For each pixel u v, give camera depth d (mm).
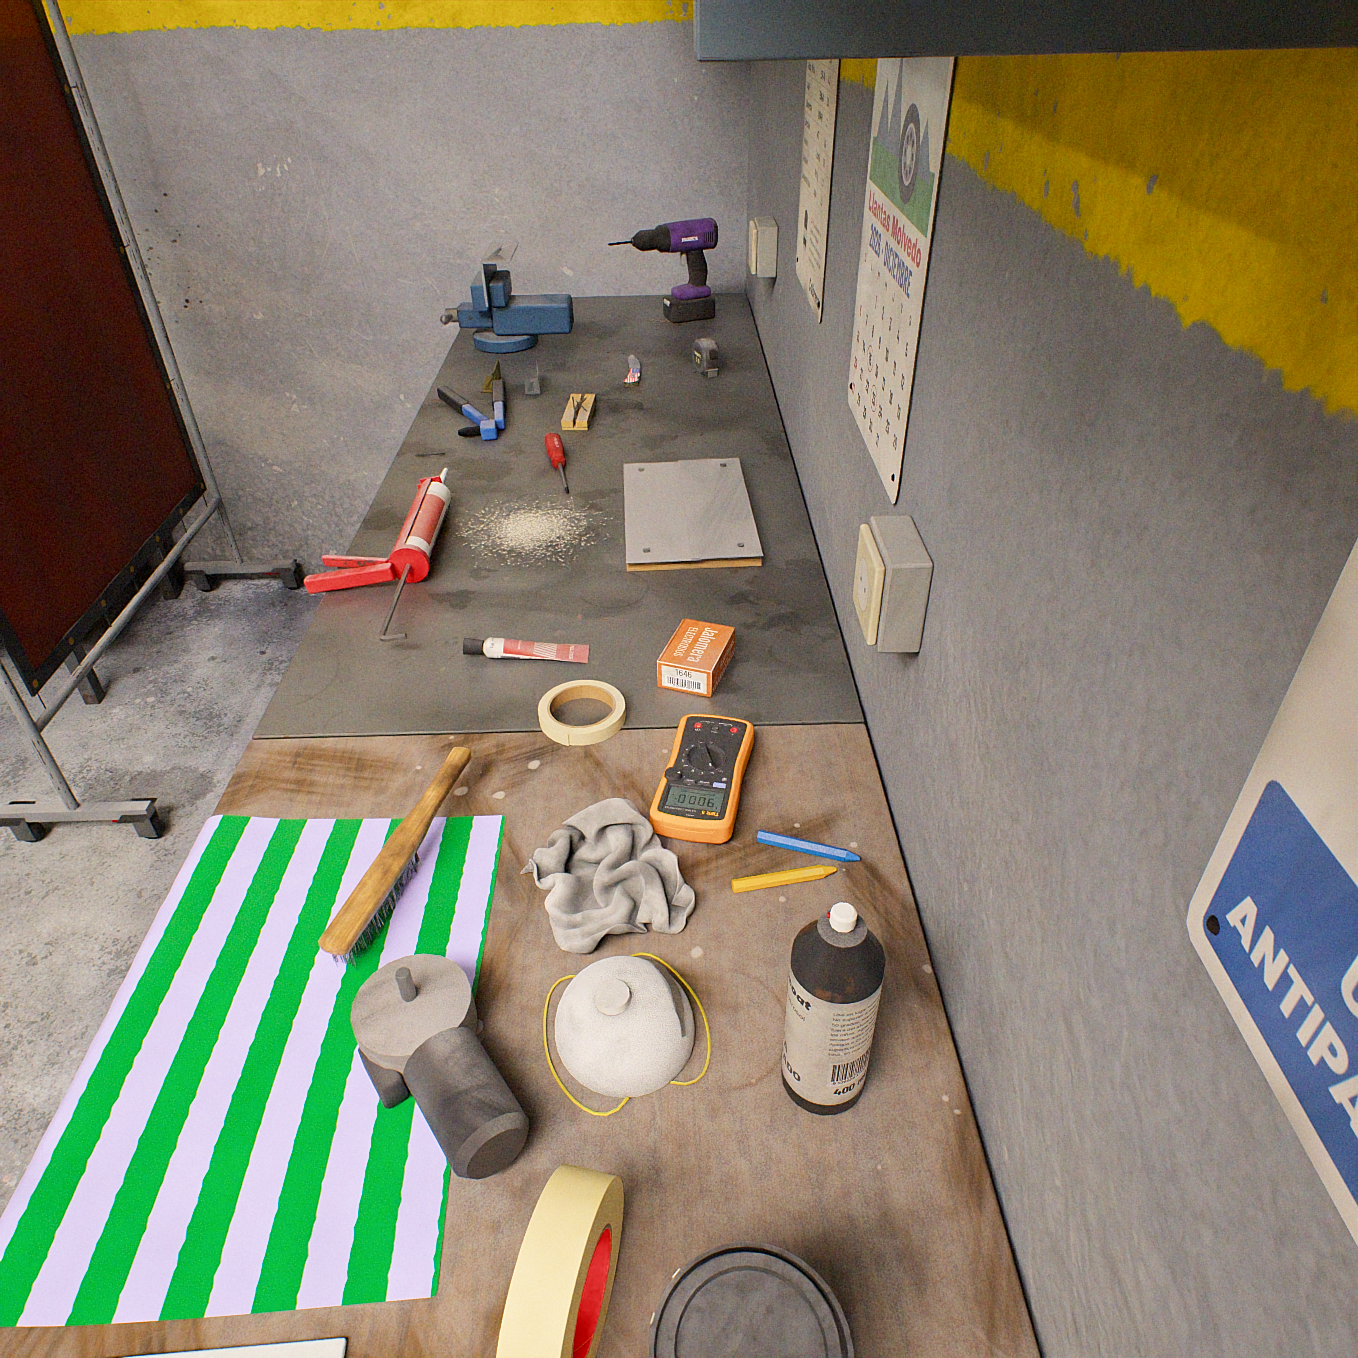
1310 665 347
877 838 988
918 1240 680
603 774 1072
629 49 2328
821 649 1256
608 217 2551
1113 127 492
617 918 877
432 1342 635
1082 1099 562
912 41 305
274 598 3086
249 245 2574
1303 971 355
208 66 2331
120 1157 736
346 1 2260
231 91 2363
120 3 2253
